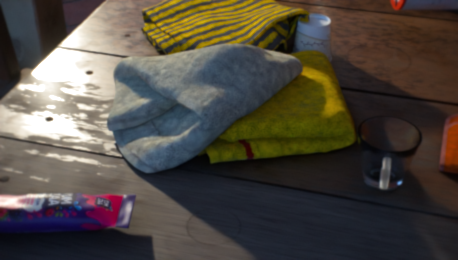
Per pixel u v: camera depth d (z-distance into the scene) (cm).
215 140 76.5
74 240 65.8
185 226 67.4
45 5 241.0
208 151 74.5
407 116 84.1
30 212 64.4
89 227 64.4
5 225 64.4
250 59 80.0
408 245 65.6
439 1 76.0
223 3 102.7
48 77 91.1
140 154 75.0
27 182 72.9
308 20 93.3
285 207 69.9
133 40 100.0
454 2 76.3
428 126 82.3
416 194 71.9
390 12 108.7
